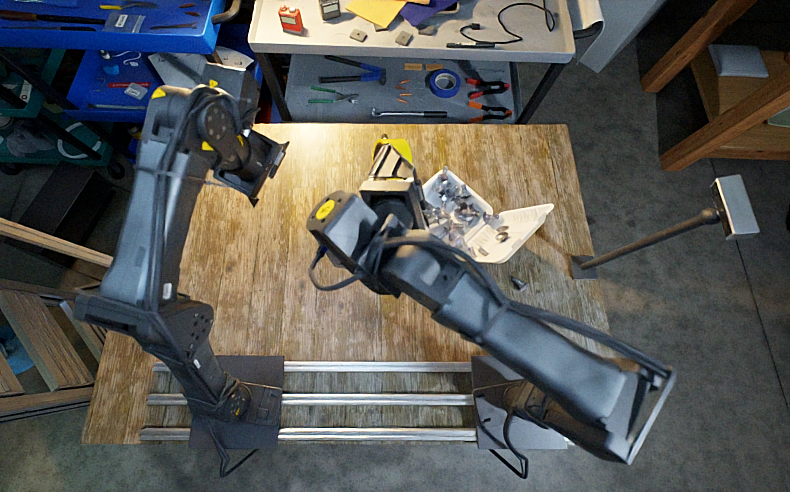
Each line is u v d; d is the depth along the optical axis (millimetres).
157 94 339
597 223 1635
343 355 754
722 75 1641
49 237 584
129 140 1779
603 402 283
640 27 1853
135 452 1325
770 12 2081
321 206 371
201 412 570
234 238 841
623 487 1291
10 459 1317
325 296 796
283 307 787
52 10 981
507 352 300
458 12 955
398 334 769
